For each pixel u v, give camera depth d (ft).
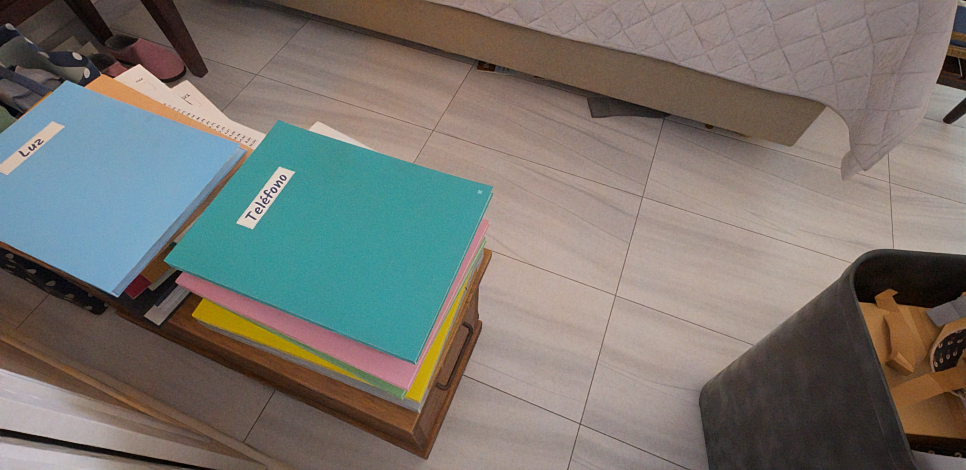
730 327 3.369
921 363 1.737
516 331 3.345
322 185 1.969
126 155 2.078
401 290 1.726
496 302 3.457
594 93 4.581
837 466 1.765
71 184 1.995
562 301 3.464
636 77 3.953
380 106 4.474
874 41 3.029
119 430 1.650
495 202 3.914
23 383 1.499
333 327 1.653
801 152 4.211
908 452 1.443
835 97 3.384
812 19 3.046
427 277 1.754
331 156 2.050
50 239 1.857
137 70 2.556
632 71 3.923
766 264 3.631
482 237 2.068
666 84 3.898
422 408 2.008
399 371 1.713
